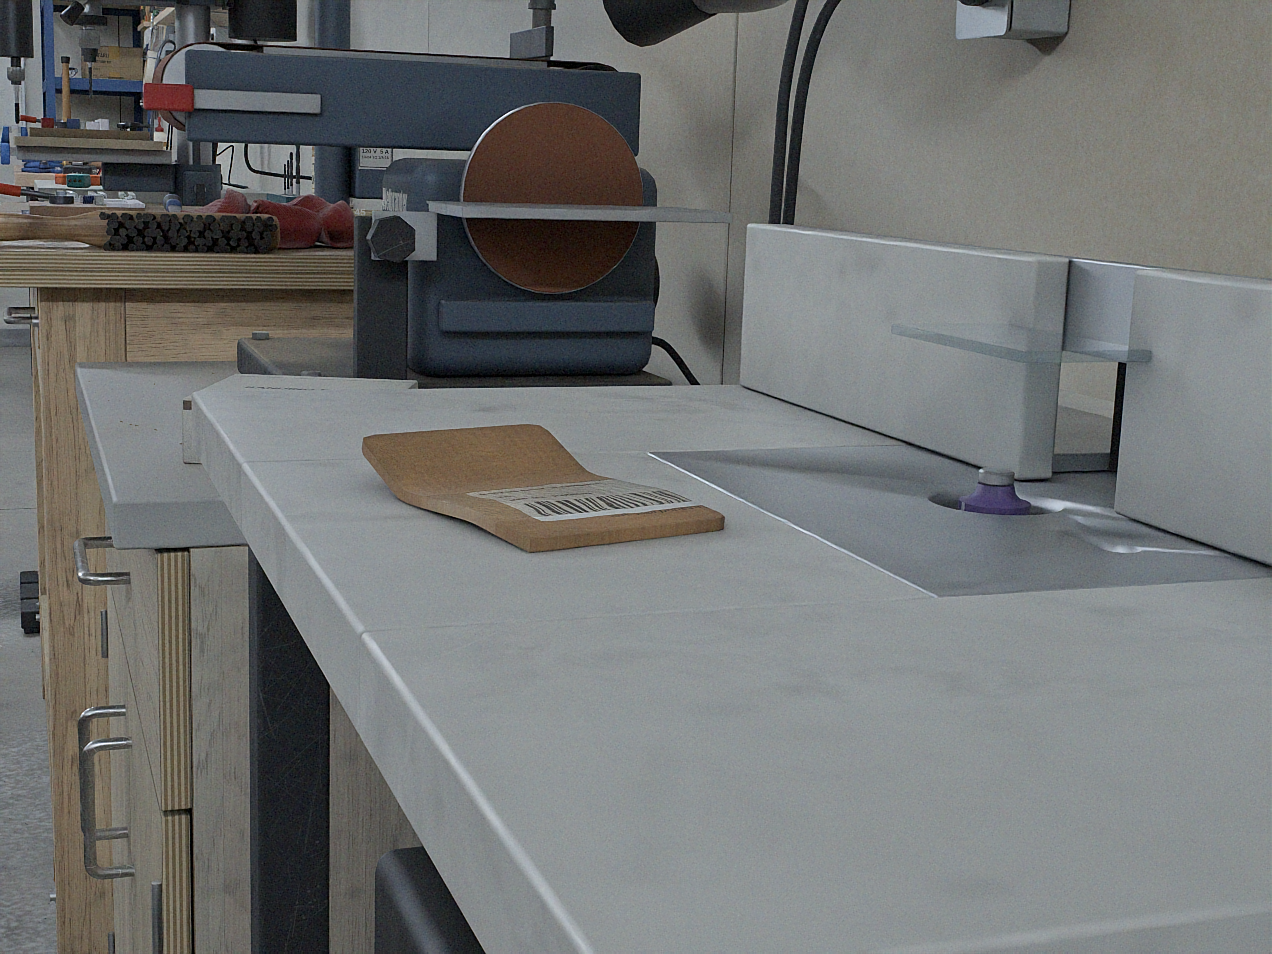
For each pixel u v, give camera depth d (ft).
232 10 11.893
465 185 4.410
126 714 4.763
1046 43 3.498
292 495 1.901
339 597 1.479
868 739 1.157
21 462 17.922
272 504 1.856
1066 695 1.270
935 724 1.193
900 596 1.547
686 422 2.530
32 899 7.646
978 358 2.209
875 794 1.056
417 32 8.900
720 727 1.171
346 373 4.609
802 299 2.699
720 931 0.861
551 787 1.049
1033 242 3.564
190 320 6.218
